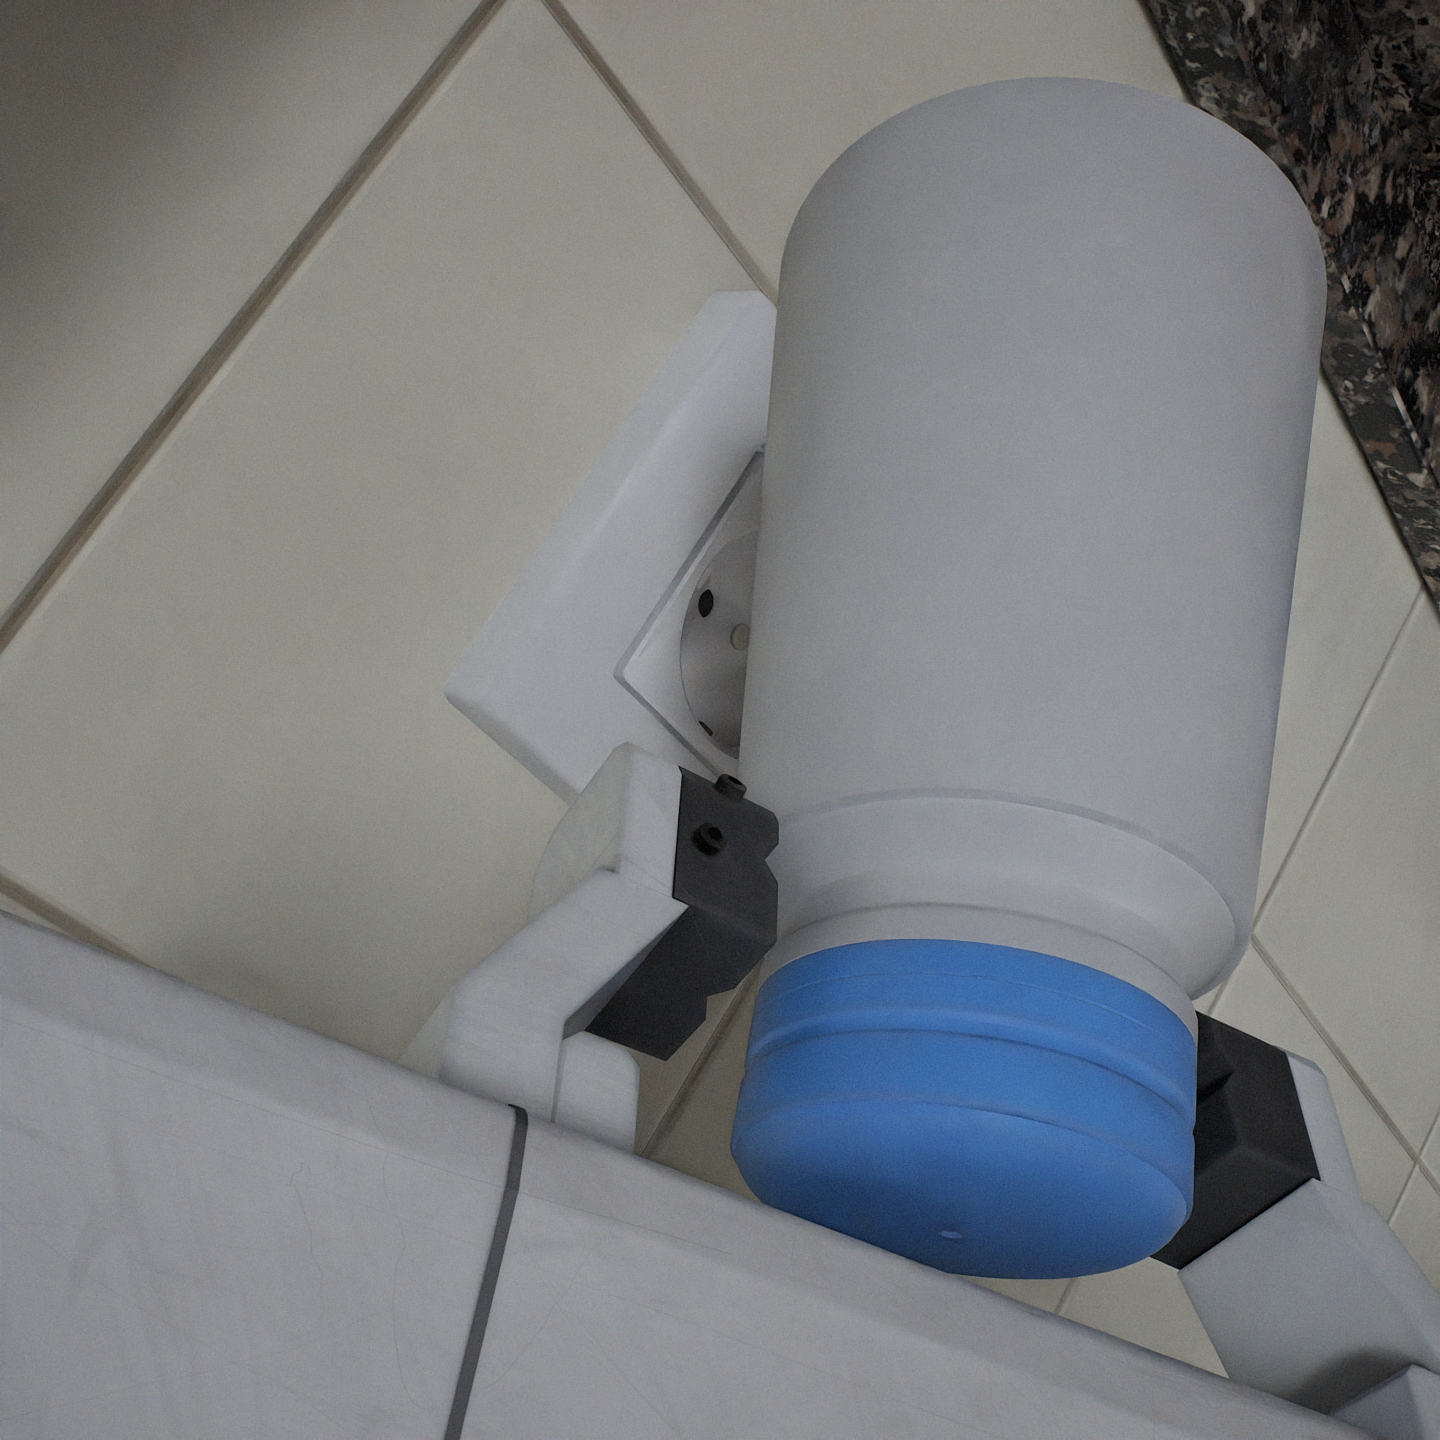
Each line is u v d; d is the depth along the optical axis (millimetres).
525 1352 86
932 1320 102
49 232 211
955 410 153
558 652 261
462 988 110
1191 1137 136
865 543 151
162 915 237
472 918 273
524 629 257
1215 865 139
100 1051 84
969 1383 100
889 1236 142
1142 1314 435
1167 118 168
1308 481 416
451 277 249
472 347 254
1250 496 155
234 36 222
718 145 278
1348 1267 146
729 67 276
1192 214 163
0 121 205
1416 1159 531
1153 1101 130
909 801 137
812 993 136
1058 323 155
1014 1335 105
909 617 144
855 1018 132
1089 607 142
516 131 252
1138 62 345
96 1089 82
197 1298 78
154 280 221
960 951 132
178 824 236
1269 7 341
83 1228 78
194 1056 87
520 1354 85
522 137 253
